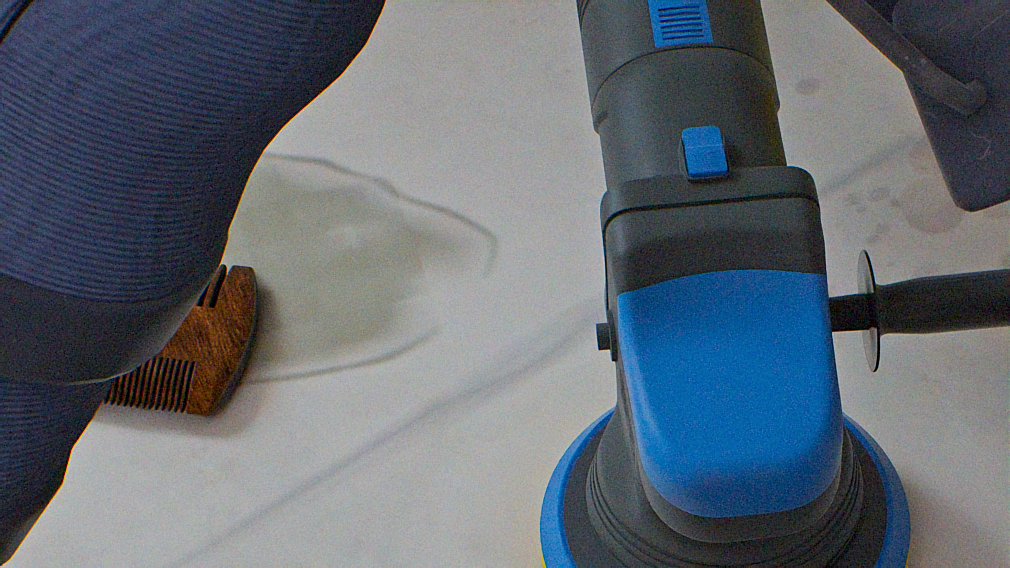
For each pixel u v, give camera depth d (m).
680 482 0.661
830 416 0.668
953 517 0.777
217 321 0.799
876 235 0.836
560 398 0.798
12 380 0.367
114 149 0.340
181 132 0.343
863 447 0.761
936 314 0.711
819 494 0.671
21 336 0.356
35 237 0.347
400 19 0.884
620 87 0.722
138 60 0.331
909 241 0.835
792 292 0.685
